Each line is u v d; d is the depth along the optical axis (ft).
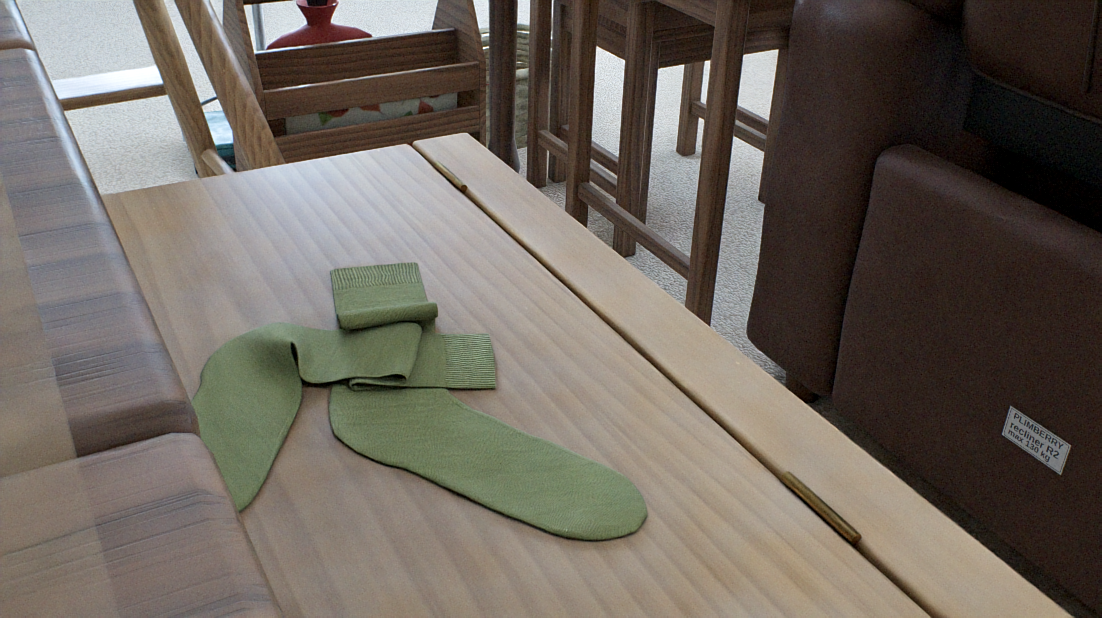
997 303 3.401
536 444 1.943
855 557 1.729
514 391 2.101
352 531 1.747
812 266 4.152
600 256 2.596
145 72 4.985
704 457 1.940
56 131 0.700
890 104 3.698
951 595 1.661
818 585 1.673
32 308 0.508
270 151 3.917
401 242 2.632
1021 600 1.656
